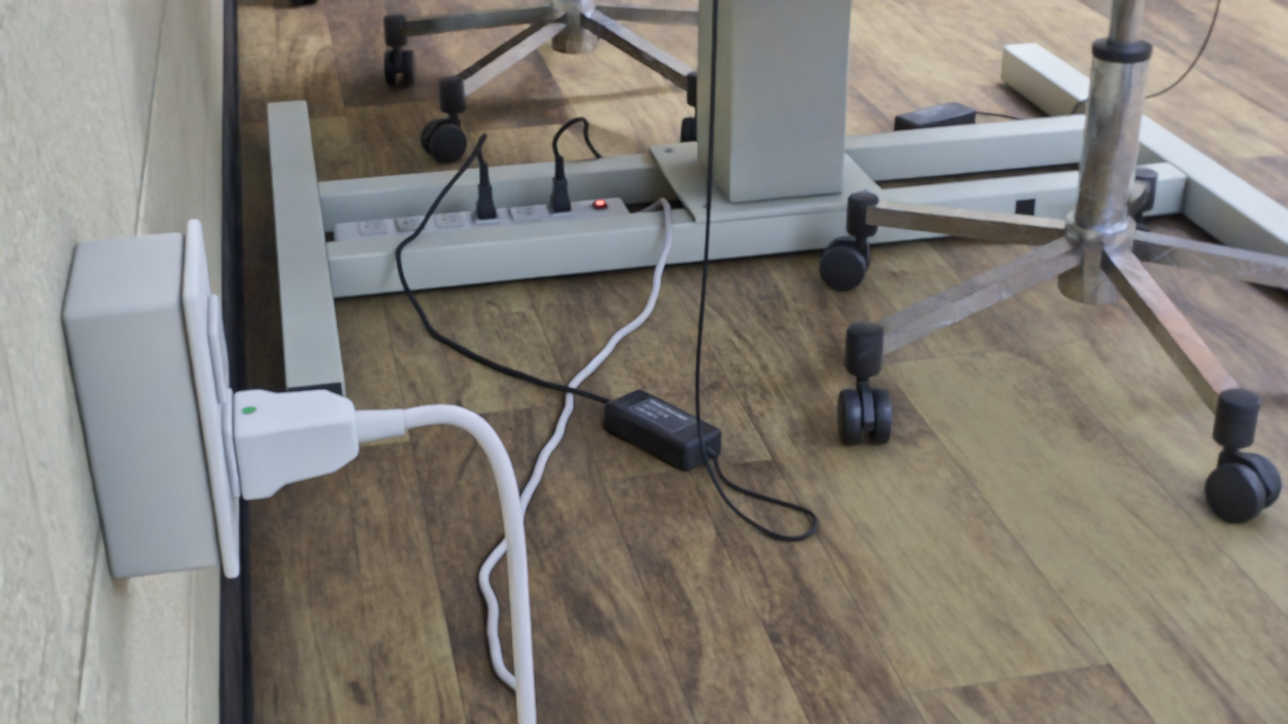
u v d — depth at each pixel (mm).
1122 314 1695
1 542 415
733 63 1733
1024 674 1178
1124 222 1517
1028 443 1466
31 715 428
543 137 2186
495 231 1766
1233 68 2422
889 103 2296
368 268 1722
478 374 1592
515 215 1844
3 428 434
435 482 1416
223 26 2302
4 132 485
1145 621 1232
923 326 1459
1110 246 1513
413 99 2331
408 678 1180
